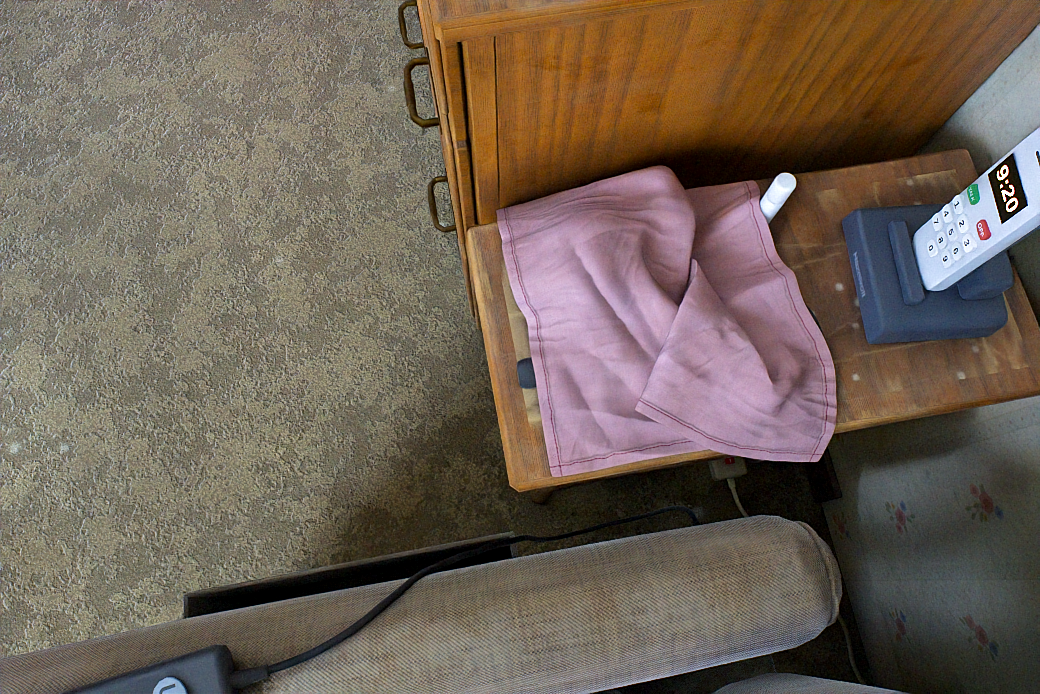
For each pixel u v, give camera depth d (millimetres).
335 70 1377
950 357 603
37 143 1324
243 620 551
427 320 1239
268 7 1415
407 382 1208
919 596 927
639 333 585
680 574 538
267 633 536
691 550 559
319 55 1386
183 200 1296
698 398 573
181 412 1188
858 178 649
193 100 1354
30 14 1403
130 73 1369
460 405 1198
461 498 1156
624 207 606
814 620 544
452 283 1258
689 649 538
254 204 1296
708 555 550
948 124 730
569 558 567
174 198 1297
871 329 594
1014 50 634
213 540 1132
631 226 586
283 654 519
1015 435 711
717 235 619
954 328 585
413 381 1208
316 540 1134
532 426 582
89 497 1148
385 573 907
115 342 1220
